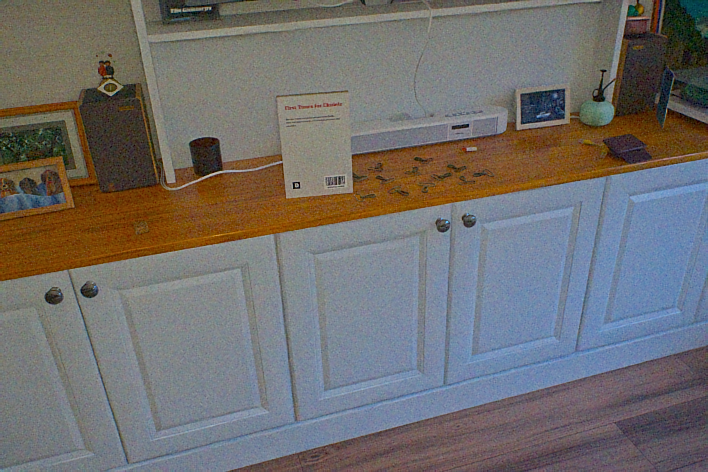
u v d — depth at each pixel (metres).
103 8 1.536
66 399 1.453
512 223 1.598
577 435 1.769
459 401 1.849
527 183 1.527
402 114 1.801
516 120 1.832
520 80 1.864
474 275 1.642
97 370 1.437
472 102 1.851
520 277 1.692
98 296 1.346
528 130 1.844
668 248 1.812
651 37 1.827
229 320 1.477
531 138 1.785
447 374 1.785
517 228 1.607
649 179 1.663
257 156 1.730
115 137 1.489
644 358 2.018
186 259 1.367
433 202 1.470
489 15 1.738
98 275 1.324
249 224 1.380
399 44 1.700
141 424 1.542
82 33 1.548
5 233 1.383
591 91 1.934
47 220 1.433
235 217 1.413
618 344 1.950
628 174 1.633
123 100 1.457
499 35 1.776
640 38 1.821
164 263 1.356
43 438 1.477
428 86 1.784
